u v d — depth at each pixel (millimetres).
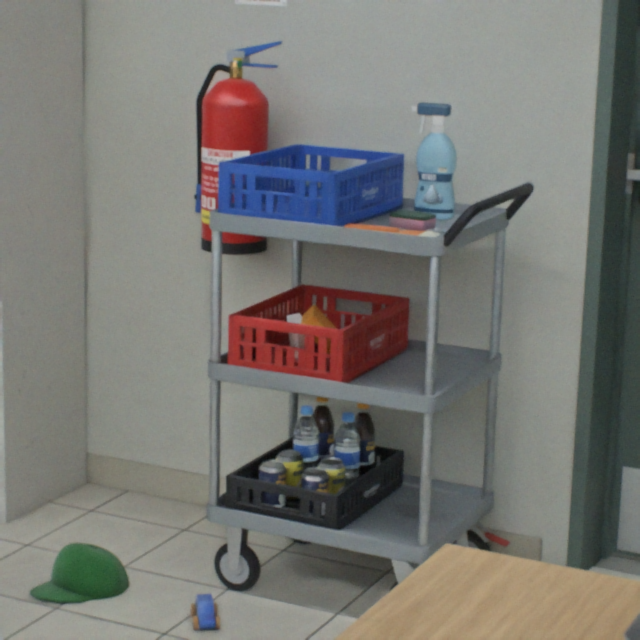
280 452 4117
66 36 4461
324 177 3740
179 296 4579
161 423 4691
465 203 4152
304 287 4259
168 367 4642
